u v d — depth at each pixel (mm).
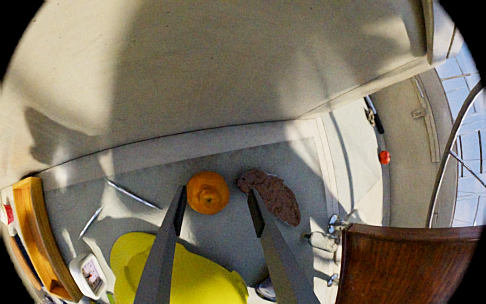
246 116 270
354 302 198
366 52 94
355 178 455
